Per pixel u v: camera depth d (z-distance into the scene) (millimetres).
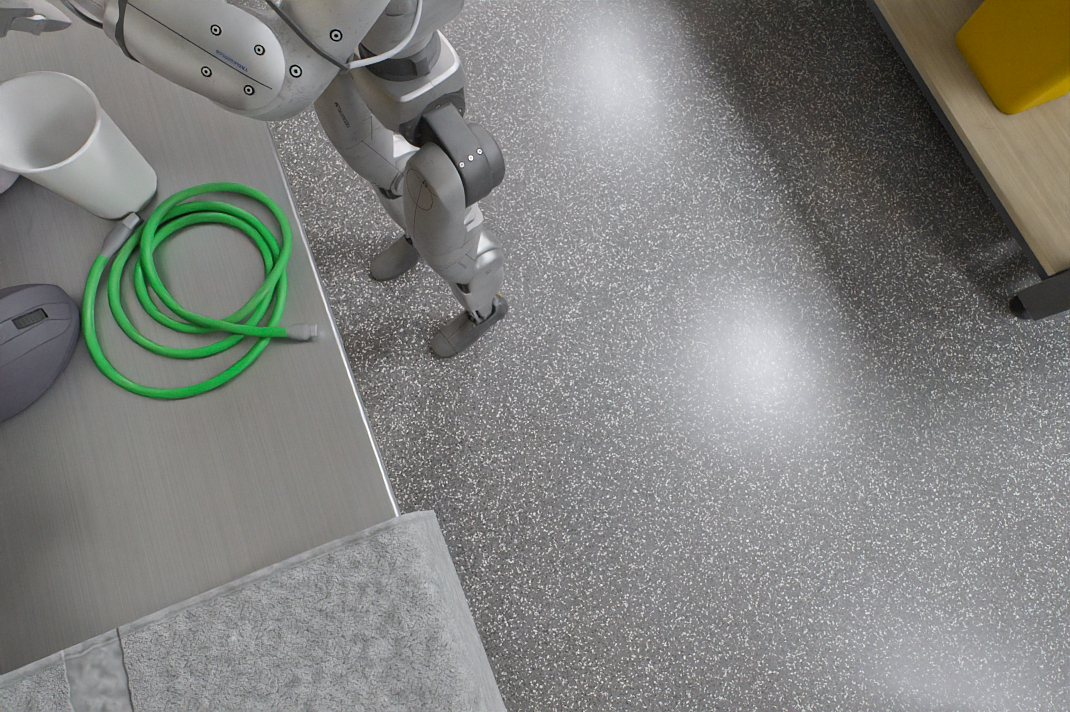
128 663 422
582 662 1267
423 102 724
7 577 435
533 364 1420
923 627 1323
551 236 1503
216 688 421
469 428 1375
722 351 1454
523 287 1466
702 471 1380
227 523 452
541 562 1312
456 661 438
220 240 507
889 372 1465
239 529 452
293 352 487
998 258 1558
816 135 1620
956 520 1385
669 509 1355
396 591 442
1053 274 1404
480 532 1320
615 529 1338
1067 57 1298
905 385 1459
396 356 1406
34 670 419
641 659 1274
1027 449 1436
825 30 1708
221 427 469
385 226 1485
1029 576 1363
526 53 1633
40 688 416
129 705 416
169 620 430
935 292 1525
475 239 923
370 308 1431
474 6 1661
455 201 773
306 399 479
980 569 1361
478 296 1170
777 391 1437
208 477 460
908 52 1525
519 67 1620
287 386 480
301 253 508
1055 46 1311
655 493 1362
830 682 1284
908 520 1379
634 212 1532
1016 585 1357
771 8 1716
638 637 1285
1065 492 1416
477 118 1574
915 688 1291
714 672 1276
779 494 1377
